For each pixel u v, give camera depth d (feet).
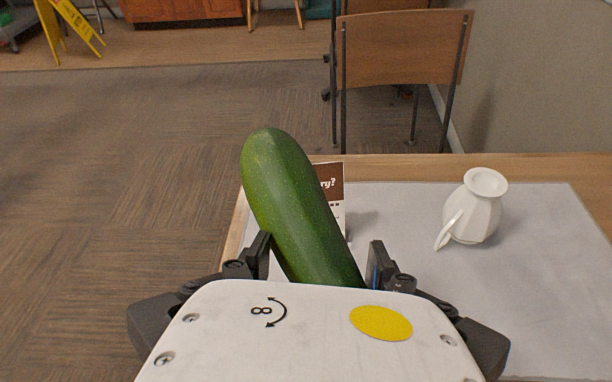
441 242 1.658
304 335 0.310
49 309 4.215
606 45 2.475
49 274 4.572
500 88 4.060
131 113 7.278
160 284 4.354
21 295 4.380
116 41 10.189
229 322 0.328
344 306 0.372
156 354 0.289
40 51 10.022
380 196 1.892
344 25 2.879
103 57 9.433
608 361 1.255
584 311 1.384
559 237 1.633
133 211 5.274
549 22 3.126
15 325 4.101
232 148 6.193
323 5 10.213
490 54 4.318
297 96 7.284
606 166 1.944
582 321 1.358
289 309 0.355
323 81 7.657
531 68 3.411
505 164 2.009
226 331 0.313
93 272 4.547
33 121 7.321
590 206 1.755
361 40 2.975
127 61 9.141
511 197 1.826
